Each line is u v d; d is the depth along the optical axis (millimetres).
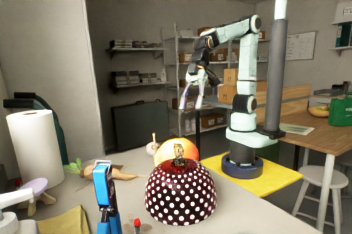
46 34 1150
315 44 3580
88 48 1272
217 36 663
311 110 1926
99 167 371
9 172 820
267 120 773
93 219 496
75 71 1258
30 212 514
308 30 3635
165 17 3436
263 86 2004
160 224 471
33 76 1156
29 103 781
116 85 2966
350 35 3164
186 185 462
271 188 764
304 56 3749
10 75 1104
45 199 554
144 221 483
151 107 3394
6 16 1051
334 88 3277
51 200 559
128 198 571
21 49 1107
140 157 831
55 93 1227
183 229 454
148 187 502
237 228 450
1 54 1069
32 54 1135
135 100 3445
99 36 2979
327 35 3412
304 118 1903
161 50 3241
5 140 859
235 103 822
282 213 489
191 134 3618
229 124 4058
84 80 1294
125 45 2909
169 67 3651
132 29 3198
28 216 517
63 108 1263
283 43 693
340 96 2962
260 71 4566
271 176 844
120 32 3116
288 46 3957
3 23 1050
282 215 483
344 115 1603
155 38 3417
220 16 4005
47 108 1120
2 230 264
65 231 445
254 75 809
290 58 3963
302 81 3861
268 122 771
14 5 1059
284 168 903
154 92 3595
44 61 1169
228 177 851
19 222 302
